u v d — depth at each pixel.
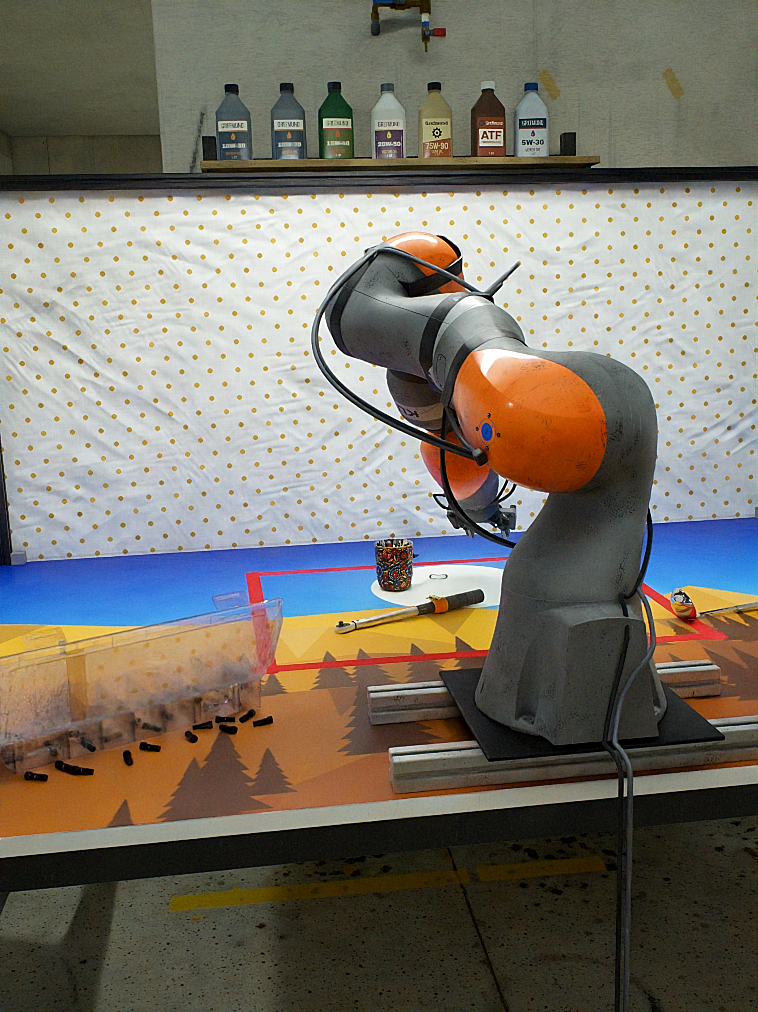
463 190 2.309
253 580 2.106
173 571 2.200
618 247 2.385
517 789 1.172
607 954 2.040
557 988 1.944
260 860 1.154
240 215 2.251
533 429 1.128
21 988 1.990
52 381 2.261
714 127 3.220
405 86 3.082
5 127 5.981
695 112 3.204
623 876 2.314
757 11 3.168
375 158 2.927
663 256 2.404
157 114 5.727
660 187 2.372
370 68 3.060
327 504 2.403
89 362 2.264
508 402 1.144
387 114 2.902
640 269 2.402
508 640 1.243
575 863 2.374
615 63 3.145
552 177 2.304
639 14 3.126
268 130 3.057
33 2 3.621
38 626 1.838
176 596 2.006
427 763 1.163
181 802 1.161
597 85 3.151
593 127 3.174
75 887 2.336
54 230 2.202
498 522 1.991
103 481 2.318
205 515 2.366
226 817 1.128
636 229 2.383
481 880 2.315
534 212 2.342
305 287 2.300
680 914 2.165
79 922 2.201
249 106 3.038
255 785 1.198
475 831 1.186
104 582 2.127
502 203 2.327
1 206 2.178
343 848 1.166
